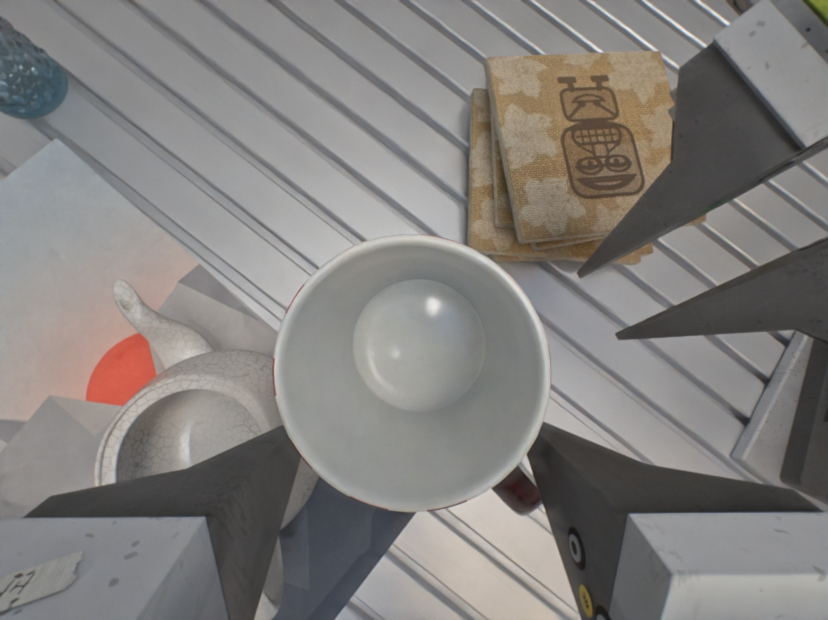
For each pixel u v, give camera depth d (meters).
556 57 0.280
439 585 0.280
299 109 0.319
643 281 0.328
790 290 0.094
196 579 0.061
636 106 0.280
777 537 0.057
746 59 0.091
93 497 0.072
